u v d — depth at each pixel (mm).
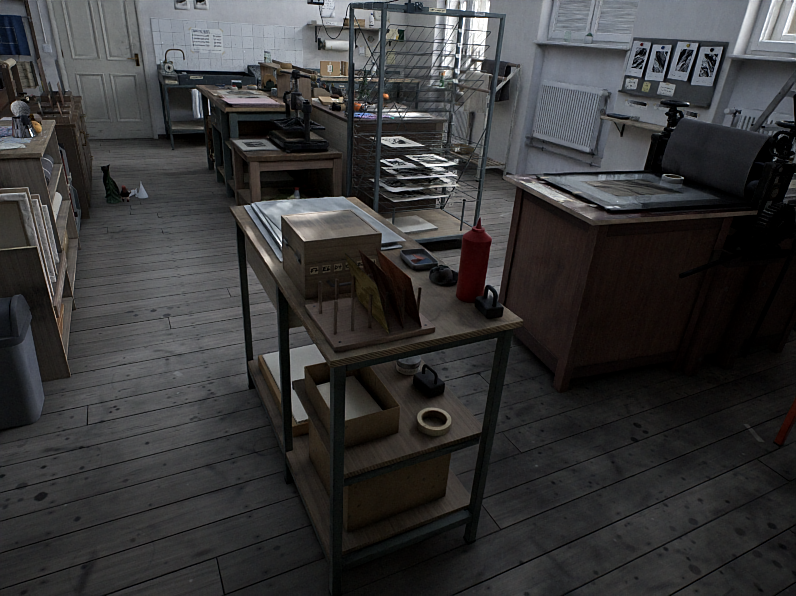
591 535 1889
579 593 1686
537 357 2922
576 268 2435
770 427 2496
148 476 2008
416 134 4511
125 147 6848
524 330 2887
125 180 5509
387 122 4221
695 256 2544
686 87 4393
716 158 2654
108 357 2680
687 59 4349
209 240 4166
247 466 2082
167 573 1665
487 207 5419
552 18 5766
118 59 6859
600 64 5312
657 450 2307
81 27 6562
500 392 1546
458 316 1431
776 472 2232
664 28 4501
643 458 2257
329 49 7793
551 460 2213
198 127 7004
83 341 2797
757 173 2603
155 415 2315
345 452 1524
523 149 6412
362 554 1604
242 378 2591
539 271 2714
